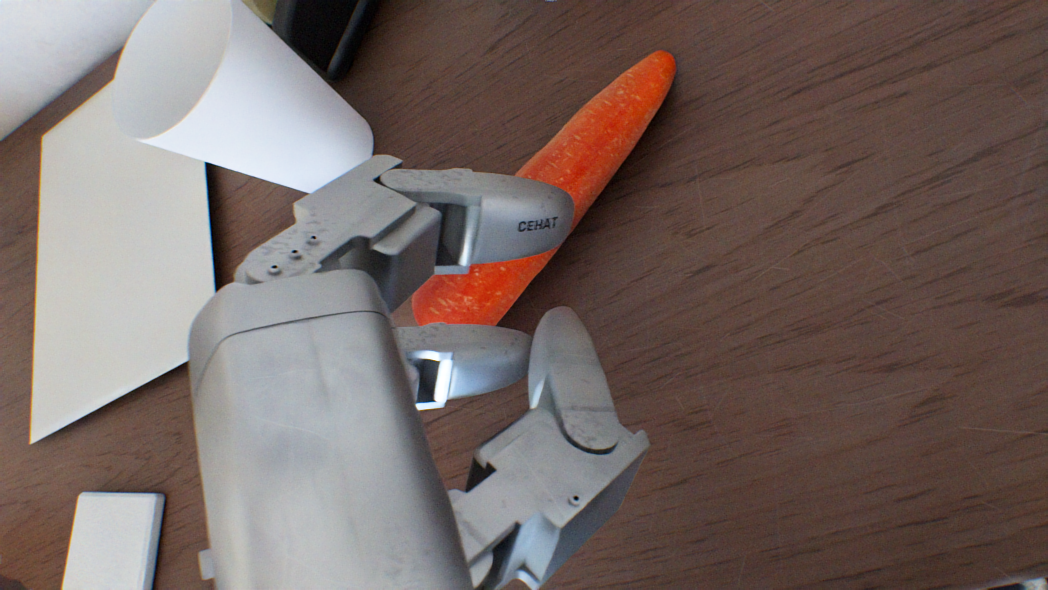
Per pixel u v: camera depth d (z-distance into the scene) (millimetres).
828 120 260
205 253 409
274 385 112
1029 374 211
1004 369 215
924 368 225
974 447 213
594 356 177
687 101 291
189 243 419
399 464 111
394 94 378
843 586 220
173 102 333
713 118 283
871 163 249
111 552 380
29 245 530
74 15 515
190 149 297
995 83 236
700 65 292
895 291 235
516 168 325
